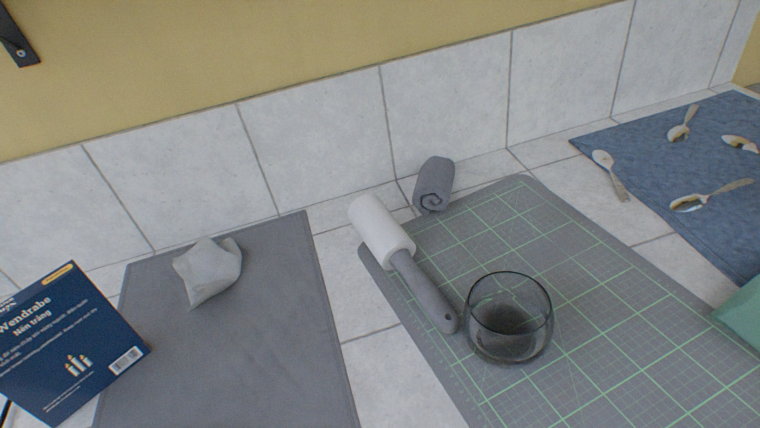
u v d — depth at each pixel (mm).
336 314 559
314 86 608
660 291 512
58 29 498
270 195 696
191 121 591
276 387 496
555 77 708
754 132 696
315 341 533
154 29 524
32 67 513
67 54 515
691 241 557
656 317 489
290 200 712
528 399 443
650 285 520
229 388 503
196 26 534
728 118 732
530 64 680
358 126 664
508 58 664
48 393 477
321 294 585
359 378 490
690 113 750
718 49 764
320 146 667
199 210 677
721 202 598
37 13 484
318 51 592
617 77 741
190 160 624
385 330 531
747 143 666
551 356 473
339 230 674
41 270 666
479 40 633
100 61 529
